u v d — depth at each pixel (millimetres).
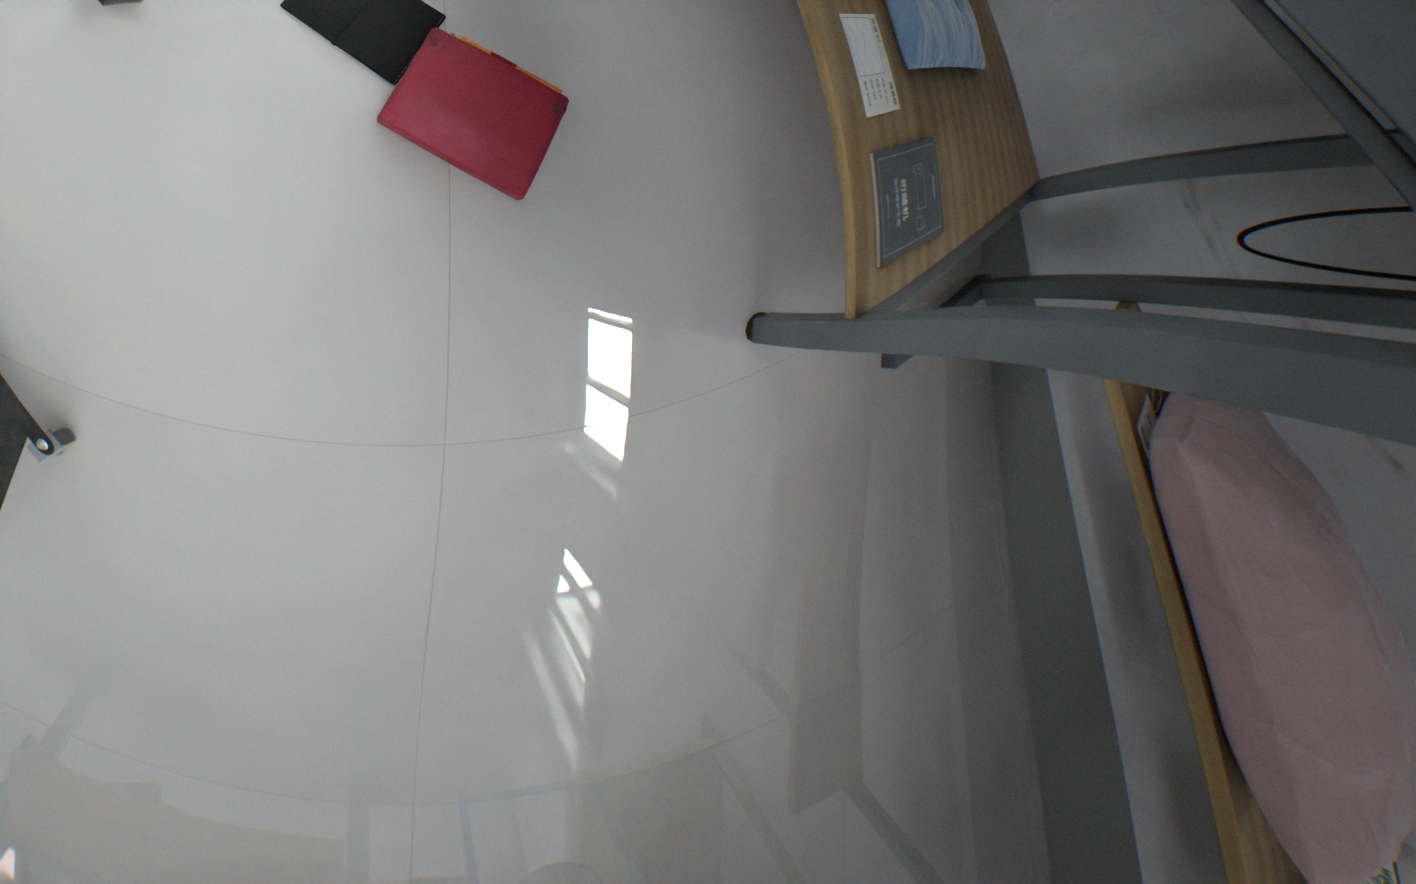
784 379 371
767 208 514
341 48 651
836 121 377
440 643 206
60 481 325
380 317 487
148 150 585
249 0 694
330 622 234
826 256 457
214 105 617
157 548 288
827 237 472
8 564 203
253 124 605
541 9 681
